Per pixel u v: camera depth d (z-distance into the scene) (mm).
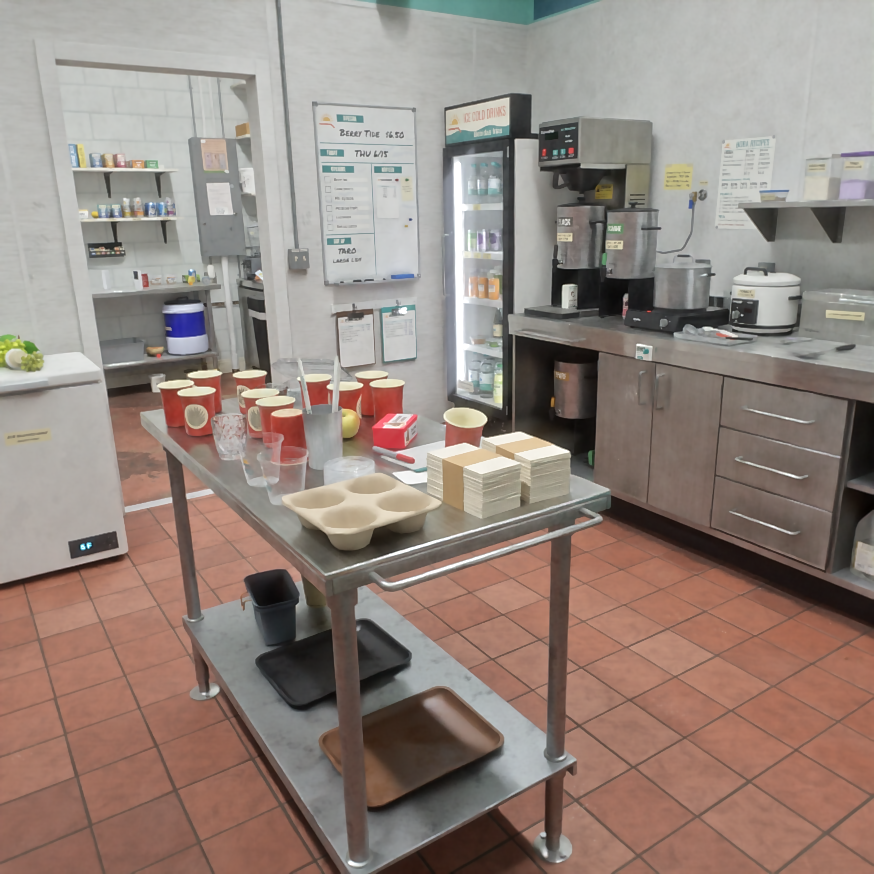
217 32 3495
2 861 1750
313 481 1539
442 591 2941
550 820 1706
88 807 1902
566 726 2161
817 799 1878
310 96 3802
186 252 6677
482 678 2390
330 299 4119
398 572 1218
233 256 6913
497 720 1792
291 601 2091
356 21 3842
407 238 4282
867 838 1758
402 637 2150
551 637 1575
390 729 1764
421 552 1236
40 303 3352
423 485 1503
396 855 1422
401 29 3985
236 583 3042
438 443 1759
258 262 6781
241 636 2173
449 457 1397
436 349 4581
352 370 4296
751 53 3290
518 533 1347
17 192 3208
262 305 4449
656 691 2308
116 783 1981
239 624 2237
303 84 3768
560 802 1694
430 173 4279
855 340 2891
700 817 1830
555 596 1542
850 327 2898
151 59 3357
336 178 3966
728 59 3385
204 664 2307
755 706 2229
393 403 1896
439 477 1414
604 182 3836
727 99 3424
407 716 1808
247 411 1826
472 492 1342
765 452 2799
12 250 3247
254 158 3819
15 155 3174
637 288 3539
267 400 1788
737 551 3071
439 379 4645
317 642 2121
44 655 2573
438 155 4281
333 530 1182
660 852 1733
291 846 1771
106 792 1951
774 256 3370
